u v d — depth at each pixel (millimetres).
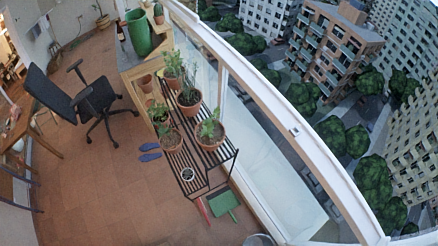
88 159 1417
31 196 889
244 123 1823
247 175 1403
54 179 1177
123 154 1513
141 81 1610
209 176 1475
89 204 1148
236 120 1839
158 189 1362
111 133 1632
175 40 2719
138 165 1468
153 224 1172
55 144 1429
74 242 850
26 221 559
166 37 1025
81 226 987
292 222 1246
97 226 1042
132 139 1619
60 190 1131
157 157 1522
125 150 1540
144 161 1484
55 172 1229
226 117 1853
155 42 1181
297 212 1299
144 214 1212
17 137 671
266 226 1151
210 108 1909
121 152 1522
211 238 1156
